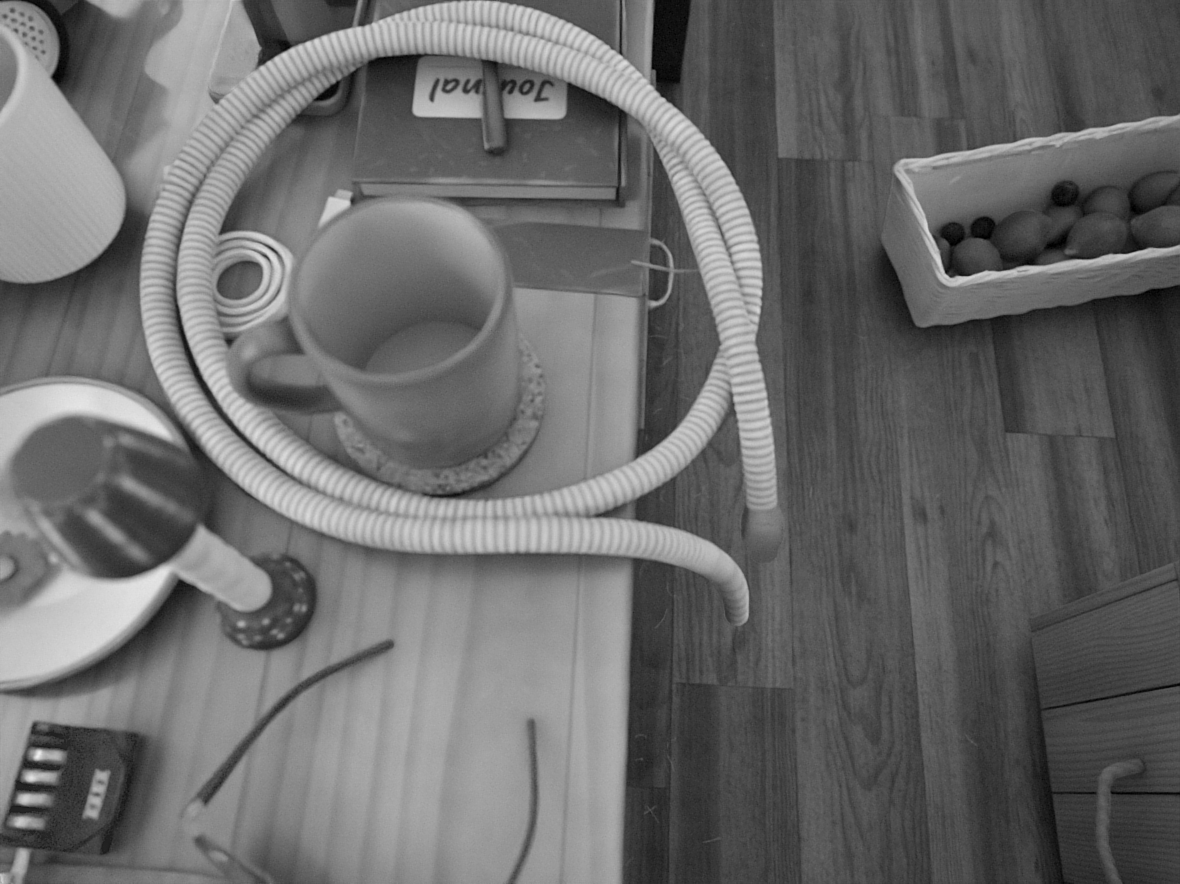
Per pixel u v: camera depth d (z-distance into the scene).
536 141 0.453
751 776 1.050
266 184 0.464
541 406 0.412
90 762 0.343
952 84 1.445
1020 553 1.153
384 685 0.370
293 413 0.375
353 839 0.348
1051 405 1.232
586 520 0.372
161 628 0.378
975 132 1.408
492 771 0.358
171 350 0.411
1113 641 0.885
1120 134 1.202
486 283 0.371
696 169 0.433
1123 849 0.851
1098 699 0.913
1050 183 1.265
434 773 0.357
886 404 1.231
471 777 0.357
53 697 0.368
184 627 0.379
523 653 0.375
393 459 0.396
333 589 0.385
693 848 1.021
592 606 0.383
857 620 1.120
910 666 1.099
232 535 0.394
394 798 0.354
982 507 1.176
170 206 0.431
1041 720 1.075
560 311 0.437
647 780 1.048
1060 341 1.269
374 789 0.355
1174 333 1.275
